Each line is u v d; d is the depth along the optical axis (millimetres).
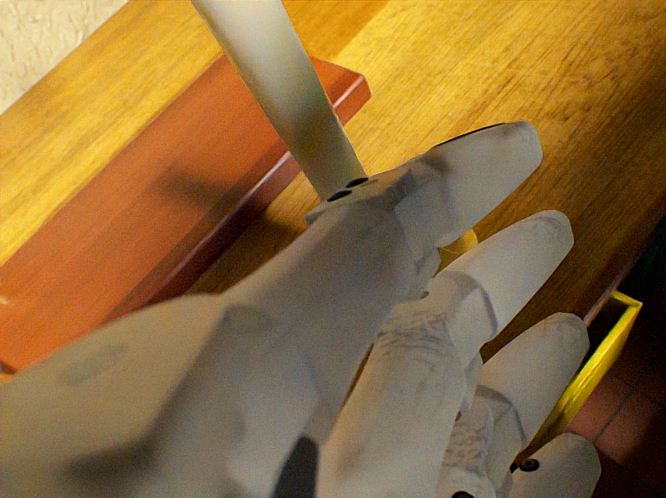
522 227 87
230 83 372
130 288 298
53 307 316
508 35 319
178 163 345
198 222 306
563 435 92
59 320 307
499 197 75
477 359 73
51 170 449
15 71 548
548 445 90
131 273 304
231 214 301
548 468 84
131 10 566
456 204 67
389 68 346
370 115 329
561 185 250
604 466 919
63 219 362
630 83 266
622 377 982
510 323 224
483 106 296
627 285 784
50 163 456
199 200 316
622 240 226
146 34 520
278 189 317
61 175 438
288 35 132
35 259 350
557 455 87
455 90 312
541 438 659
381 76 345
